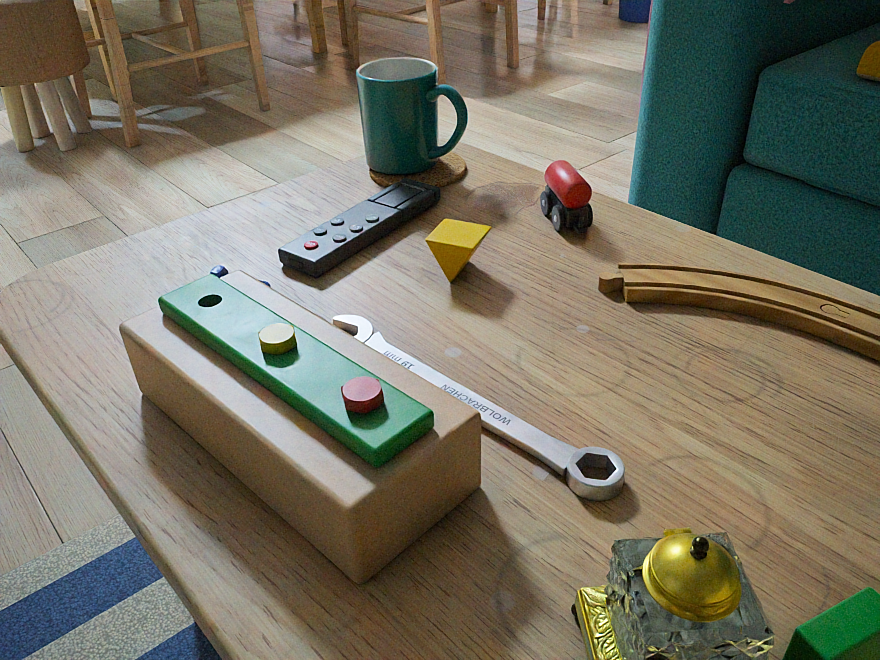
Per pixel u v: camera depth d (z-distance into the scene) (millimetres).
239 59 2734
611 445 425
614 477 389
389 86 680
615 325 523
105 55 2279
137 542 904
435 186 689
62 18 1862
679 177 1108
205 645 788
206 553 371
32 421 1101
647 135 1123
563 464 405
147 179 1838
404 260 609
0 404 1136
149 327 442
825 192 974
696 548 262
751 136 1020
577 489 392
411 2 3463
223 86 2462
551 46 2743
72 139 2020
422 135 716
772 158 1007
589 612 315
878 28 1114
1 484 997
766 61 1006
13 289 591
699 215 1115
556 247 619
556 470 407
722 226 1098
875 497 387
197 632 801
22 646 793
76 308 564
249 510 394
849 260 970
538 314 538
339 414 354
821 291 551
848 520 375
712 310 535
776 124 984
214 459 426
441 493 371
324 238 611
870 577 348
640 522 379
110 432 448
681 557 266
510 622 335
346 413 354
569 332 518
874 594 295
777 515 380
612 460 400
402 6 3397
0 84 1847
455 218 669
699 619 261
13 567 884
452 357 499
